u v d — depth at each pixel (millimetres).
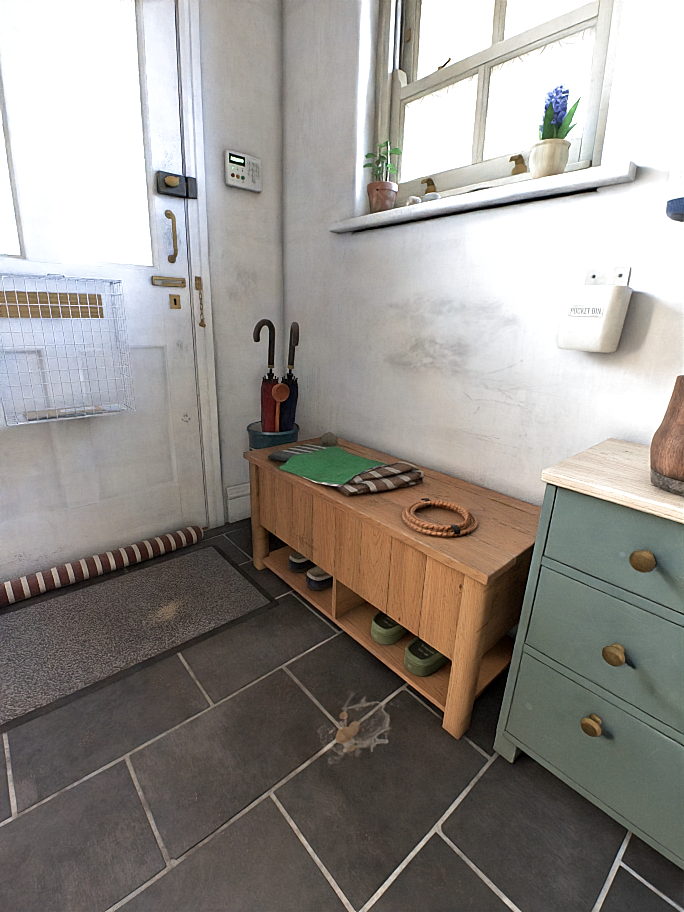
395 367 1424
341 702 1035
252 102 1542
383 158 1320
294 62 1522
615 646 677
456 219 1155
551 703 789
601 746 726
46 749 878
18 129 1134
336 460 1356
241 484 1933
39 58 1121
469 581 840
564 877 690
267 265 1754
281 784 839
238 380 1798
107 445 1523
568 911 644
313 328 1720
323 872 697
